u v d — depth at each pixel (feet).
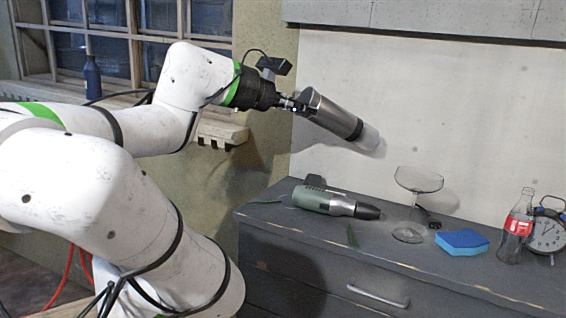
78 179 1.138
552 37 2.767
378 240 3.068
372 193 3.907
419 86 3.423
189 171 4.953
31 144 1.228
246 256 3.472
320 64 3.775
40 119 1.364
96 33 5.053
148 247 1.461
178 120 2.605
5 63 6.078
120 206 1.241
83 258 6.256
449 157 3.476
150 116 2.386
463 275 2.699
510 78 3.098
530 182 3.240
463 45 3.181
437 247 3.027
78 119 1.814
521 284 2.645
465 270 2.758
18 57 5.930
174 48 2.530
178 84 2.542
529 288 2.609
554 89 2.988
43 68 6.217
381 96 3.596
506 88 3.129
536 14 2.772
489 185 3.391
